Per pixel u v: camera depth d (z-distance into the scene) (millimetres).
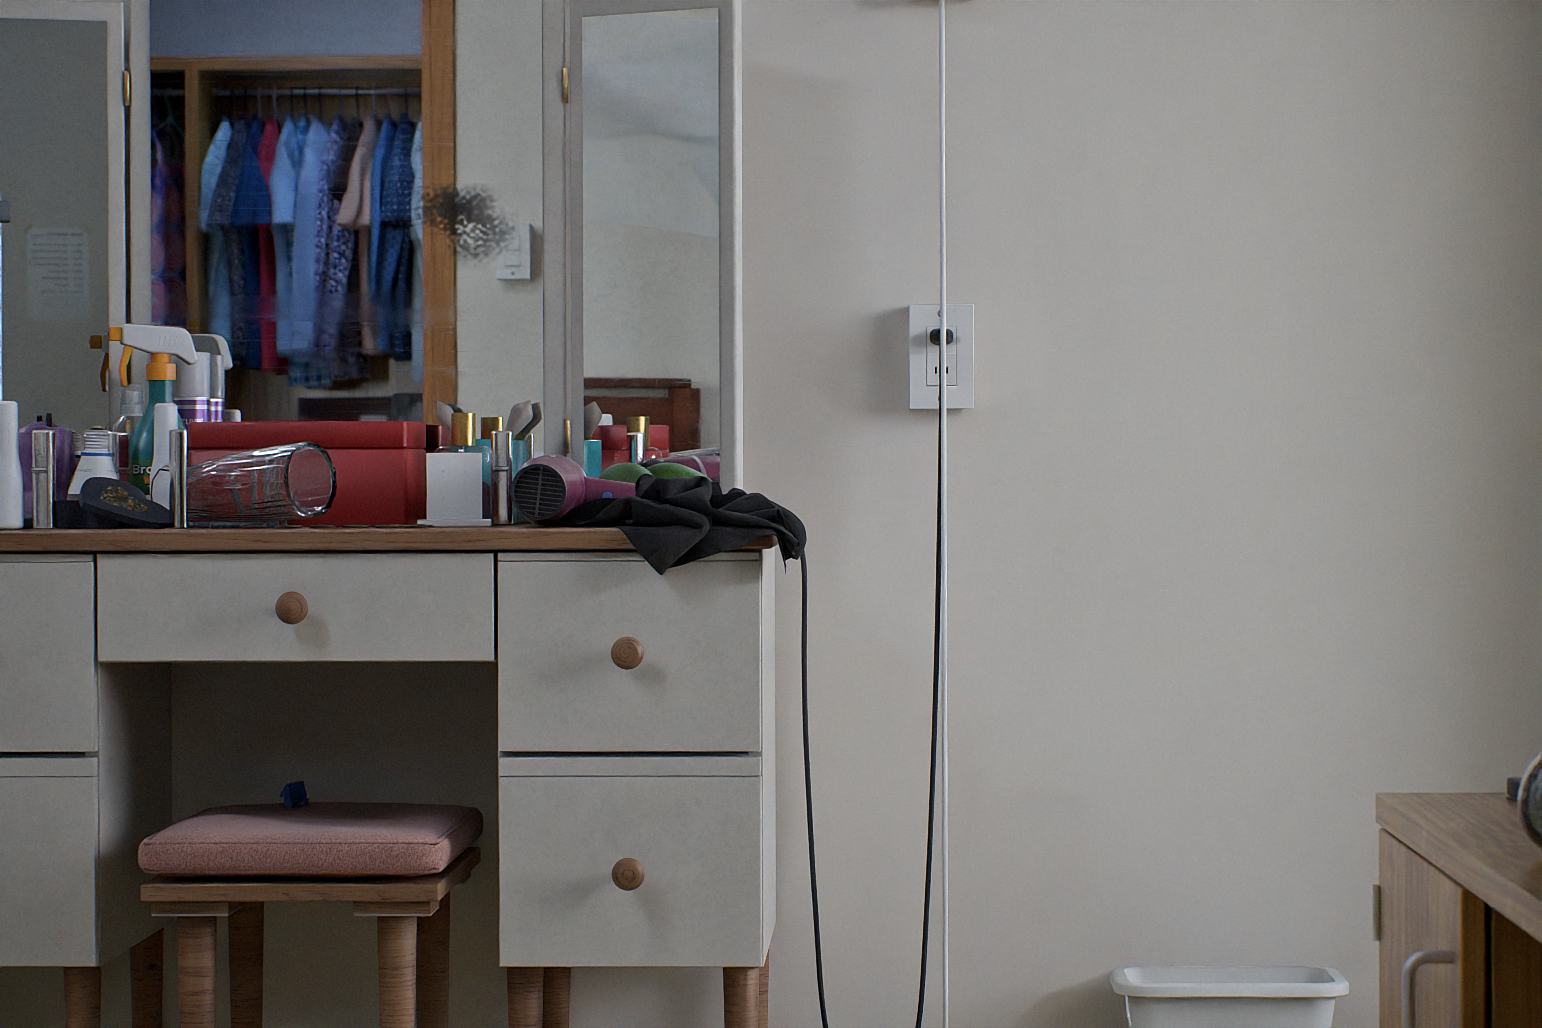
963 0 4529
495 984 4559
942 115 4392
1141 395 4529
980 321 4533
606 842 4102
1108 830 4536
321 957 4565
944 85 4395
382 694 4559
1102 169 4527
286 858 4057
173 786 4568
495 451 4365
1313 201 4520
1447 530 4520
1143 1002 4364
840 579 4542
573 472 4239
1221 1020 4362
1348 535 4524
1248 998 4358
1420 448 4520
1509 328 4515
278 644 4110
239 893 4064
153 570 4113
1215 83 4522
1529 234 4513
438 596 4104
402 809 4334
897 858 4544
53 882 4120
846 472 4540
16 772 4120
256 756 4564
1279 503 4525
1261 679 4528
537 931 4105
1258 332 4524
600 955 4104
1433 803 3036
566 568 4100
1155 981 4499
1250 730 4530
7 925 4122
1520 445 4516
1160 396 4528
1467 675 4521
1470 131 4514
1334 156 4519
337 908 4564
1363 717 4526
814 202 4537
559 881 4104
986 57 4529
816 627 4543
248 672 4563
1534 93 4511
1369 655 4524
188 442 4383
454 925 4560
